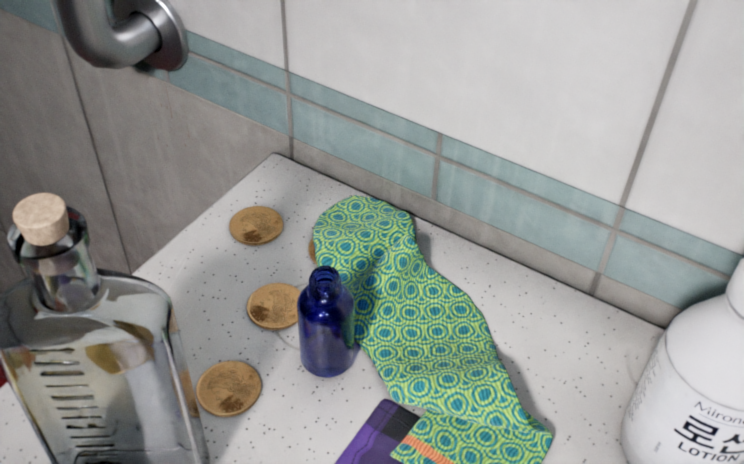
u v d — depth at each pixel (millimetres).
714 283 479
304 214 585
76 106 771
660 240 481
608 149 463
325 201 595
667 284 499
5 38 767
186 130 692
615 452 456
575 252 526
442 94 507
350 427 463
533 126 483
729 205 442
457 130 519
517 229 542
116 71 696
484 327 512
